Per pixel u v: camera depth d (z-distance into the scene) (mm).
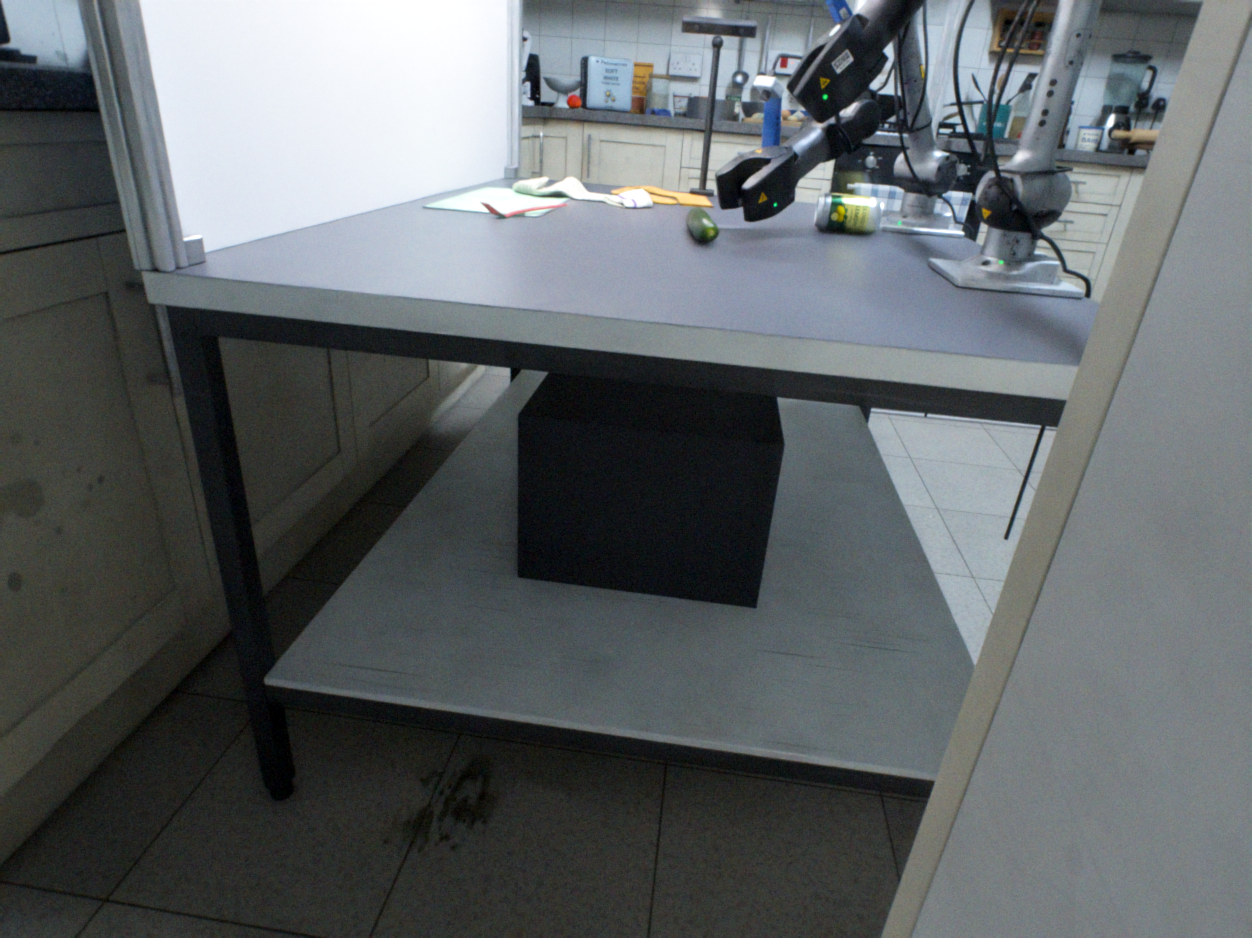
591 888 941
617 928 897
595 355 696
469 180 1584
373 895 911
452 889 926
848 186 2789
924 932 167
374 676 942
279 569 1465
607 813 1043
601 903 924
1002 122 3074
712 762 897
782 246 1137
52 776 969
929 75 3184
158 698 1157
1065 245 2863
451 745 1132
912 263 1081
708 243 1109
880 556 1300
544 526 1114
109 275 896
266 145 873
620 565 1128
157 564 1045
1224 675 86
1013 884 130
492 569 1176
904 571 1261
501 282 766
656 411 1088
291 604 1411
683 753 896
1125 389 113
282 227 924
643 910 919
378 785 1057
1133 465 109
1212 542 91
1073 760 115
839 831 1044
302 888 912
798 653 1045
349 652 978
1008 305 853
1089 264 2887
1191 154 106
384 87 1150
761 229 1300
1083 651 116
